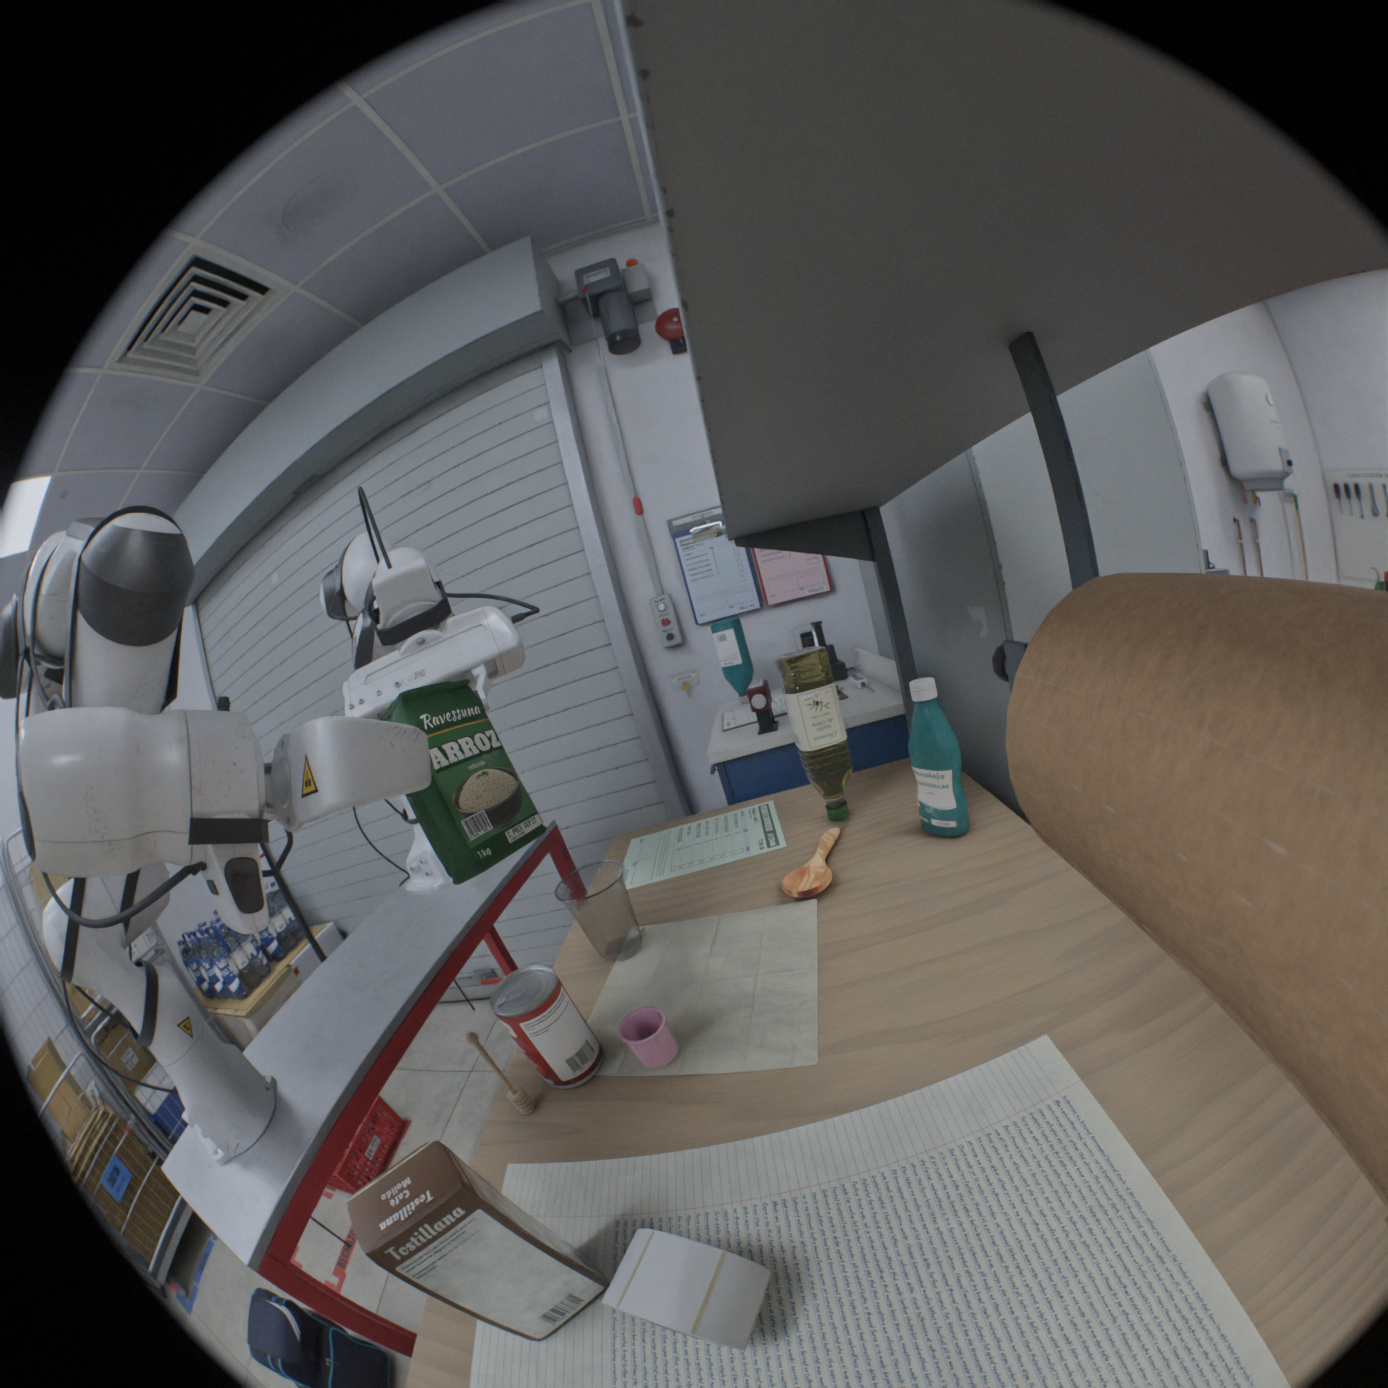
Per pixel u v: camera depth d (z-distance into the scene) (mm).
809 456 416
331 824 1648
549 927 1846
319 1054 425
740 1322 154
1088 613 161
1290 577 1663
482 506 1353
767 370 217
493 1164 319
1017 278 130
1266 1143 157
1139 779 119
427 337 931
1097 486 600
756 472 434
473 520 1364
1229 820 85
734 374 214
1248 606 93
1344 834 52
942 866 634
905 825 766
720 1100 377
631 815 1721
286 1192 204
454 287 874
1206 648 101
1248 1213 121
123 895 194
